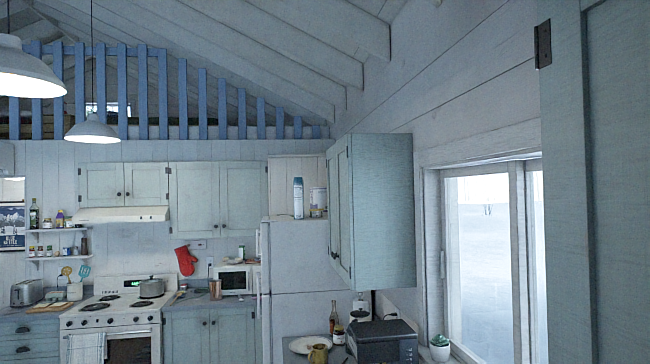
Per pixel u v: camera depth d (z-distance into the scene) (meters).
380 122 2.354
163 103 4.114
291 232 2.469
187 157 3.785
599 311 0.423
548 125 0.484
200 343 3.221
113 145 3.686
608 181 0.408
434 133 1.577
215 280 3.391
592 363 0.425
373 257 1.777
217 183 3.510
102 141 2.665
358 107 2.933
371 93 2.546
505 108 1.096
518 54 1.034
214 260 3.804
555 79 0.470
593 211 0.428
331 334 2.408
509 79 1.075
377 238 1.781
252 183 3.564
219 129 4.195
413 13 1.788
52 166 3.604
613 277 0.405
